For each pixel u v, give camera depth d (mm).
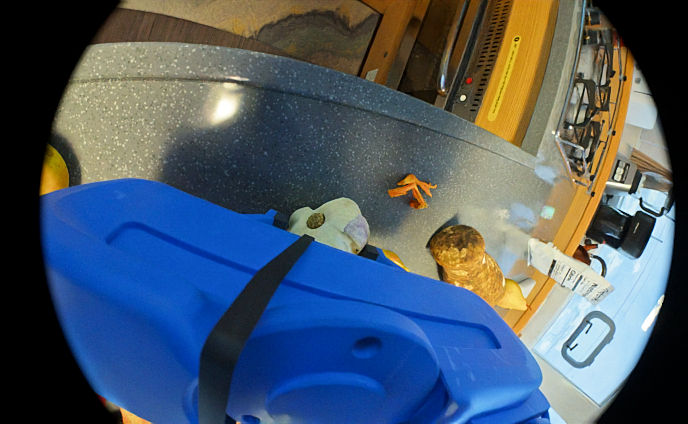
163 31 529
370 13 844
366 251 142
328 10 768
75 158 73
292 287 62
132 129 88
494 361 58
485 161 243
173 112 97
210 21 596
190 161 113
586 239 750
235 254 60
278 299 55
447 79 441
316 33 799
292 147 140
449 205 244
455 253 217
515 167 286
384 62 740
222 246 61
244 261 60
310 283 65
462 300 100
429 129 176
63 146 66
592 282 334
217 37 644
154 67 73
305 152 145
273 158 137
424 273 282
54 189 55
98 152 81
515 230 387
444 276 271
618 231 492
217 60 87
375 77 782
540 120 275
